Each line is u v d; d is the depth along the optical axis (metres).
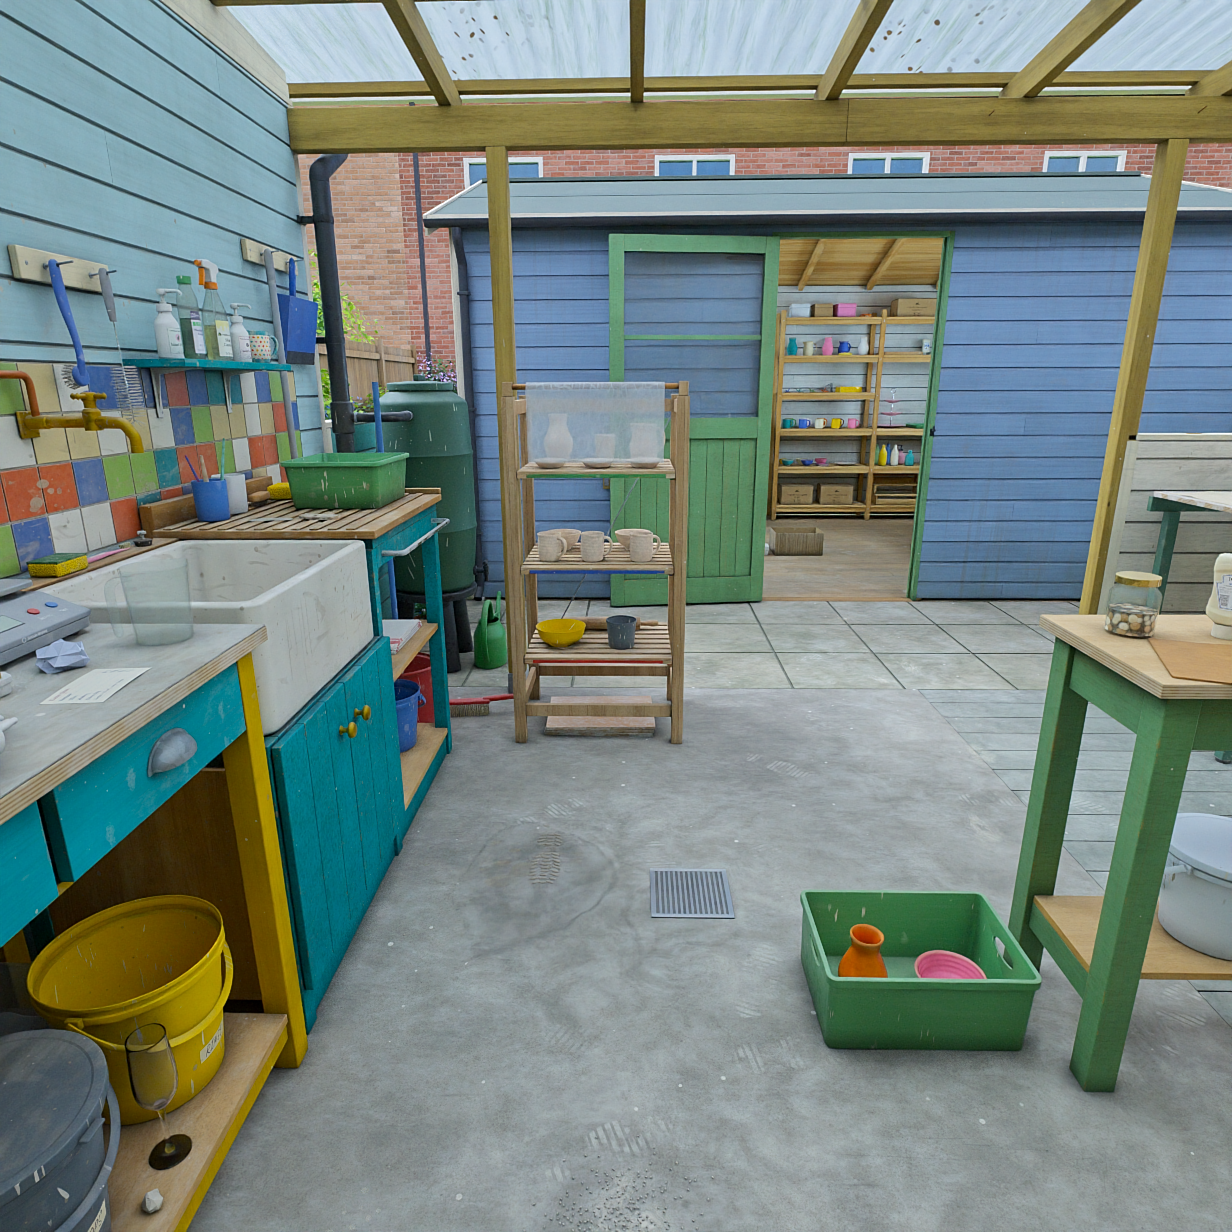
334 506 2.205
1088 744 2.820
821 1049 1.532
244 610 1.350
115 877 1.480
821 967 1.531
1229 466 2.976
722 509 4.500
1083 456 4.432
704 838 2.250
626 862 2.138
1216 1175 1.280
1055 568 4.617
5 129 1.509
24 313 1.560
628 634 2.820
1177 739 1.233
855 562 5.719
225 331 2.121
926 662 3.663
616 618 2.899
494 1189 1.267
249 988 1.544
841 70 2.478
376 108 2.718
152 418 1.980
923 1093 1.435
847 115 2.686
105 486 1.804
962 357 4.301
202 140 2.200
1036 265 4.160
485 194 4.952
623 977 1.722
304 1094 1.440
